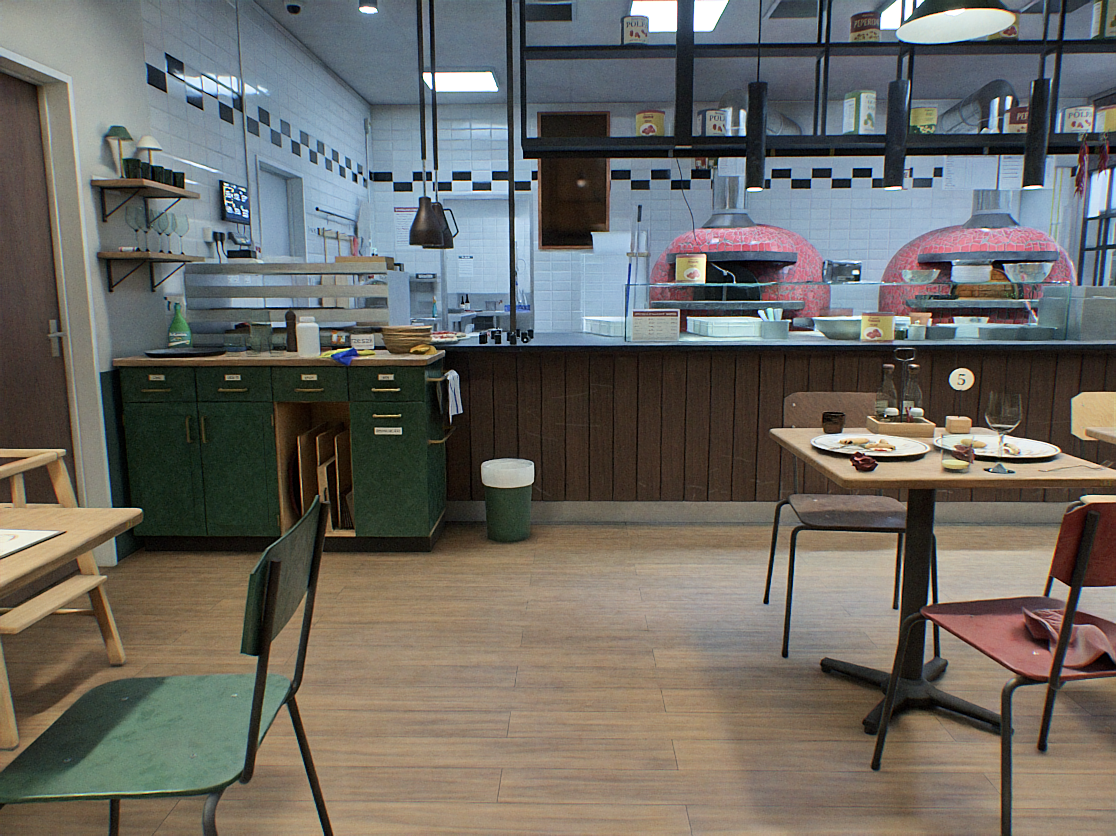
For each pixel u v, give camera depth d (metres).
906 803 1.900
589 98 7.824
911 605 2.308
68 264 3.350
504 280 11.812
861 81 7.223
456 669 2.579
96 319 3.452
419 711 2.324
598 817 1.855
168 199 4.063
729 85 7.345
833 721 2.261
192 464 3.618
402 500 3.621
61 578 3.386
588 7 5.288
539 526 4.125
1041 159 4.086
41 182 3.260
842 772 2.023
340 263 4.174
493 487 3.829
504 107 8.041
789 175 8.077
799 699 2.382
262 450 3.597
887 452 2.191
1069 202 8.101
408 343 3.783
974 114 6.707
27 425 3.176
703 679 2.506
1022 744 2.143
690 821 1.840
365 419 3.566
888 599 3.141
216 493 3.634
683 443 4.124
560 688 2.454
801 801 1.909
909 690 2.324
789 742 2.157
